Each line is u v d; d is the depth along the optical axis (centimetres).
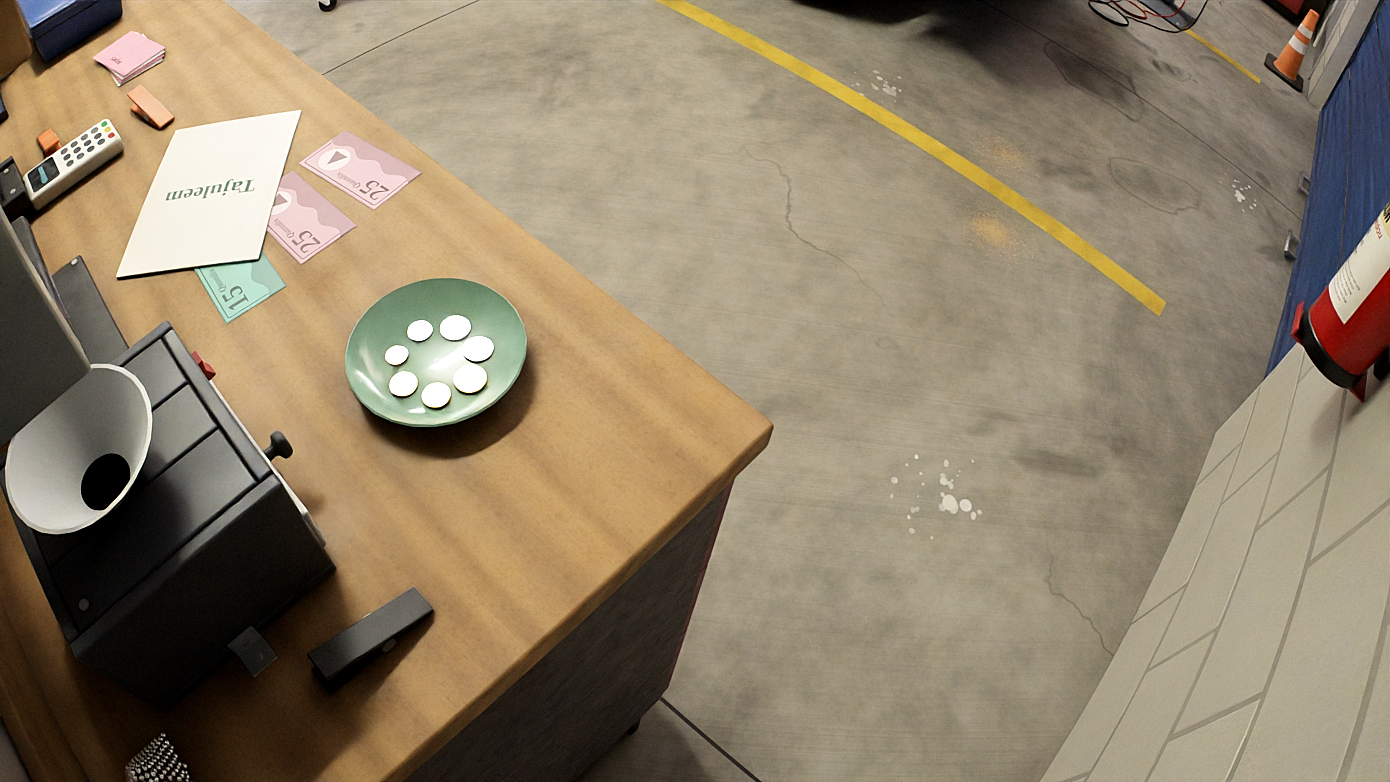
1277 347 202.7
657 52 251.8
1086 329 201.0
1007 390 186.3
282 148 80.2
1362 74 253.9
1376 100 211.3
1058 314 202.8
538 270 73.3
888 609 152.9
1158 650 125.8
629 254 198.7
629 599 69.8
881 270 204.1
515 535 58.7
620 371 67.8
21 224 58.9
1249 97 307.1
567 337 69.3
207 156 79.0
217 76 88.6
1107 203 234.4
